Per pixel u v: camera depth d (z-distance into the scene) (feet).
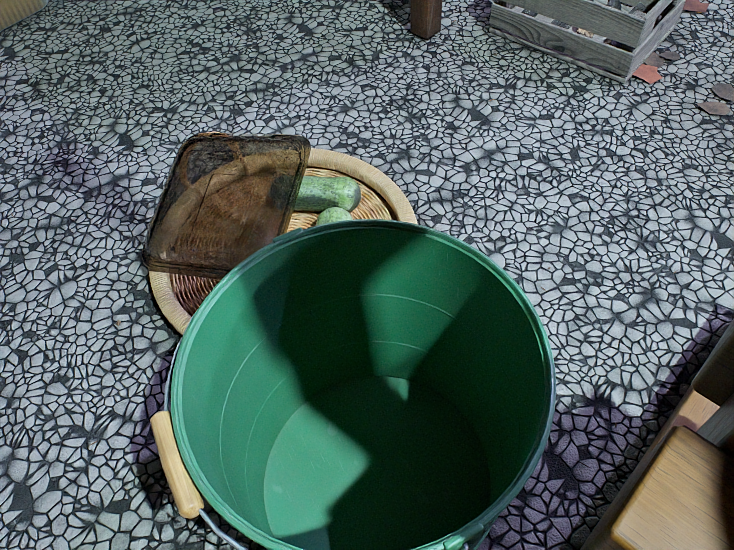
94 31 4.386
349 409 2.529
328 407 2.539
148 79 3.999
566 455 2.385
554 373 1.554
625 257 2.938
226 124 3.683
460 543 1.324
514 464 1.823
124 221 3.250
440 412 2.501
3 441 2.533
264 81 3.919
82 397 2.641
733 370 1.134
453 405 2.516
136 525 2.305
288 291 2.024
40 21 4.512
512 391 1.918
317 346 2.337
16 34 4.423
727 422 0.992
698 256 2.920
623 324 2.721
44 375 2.712
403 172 3.362
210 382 1.821
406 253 1.962
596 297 2.814
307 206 3.078
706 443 0.929
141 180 3.431
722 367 1.149
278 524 2.269
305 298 2.097
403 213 3.006
